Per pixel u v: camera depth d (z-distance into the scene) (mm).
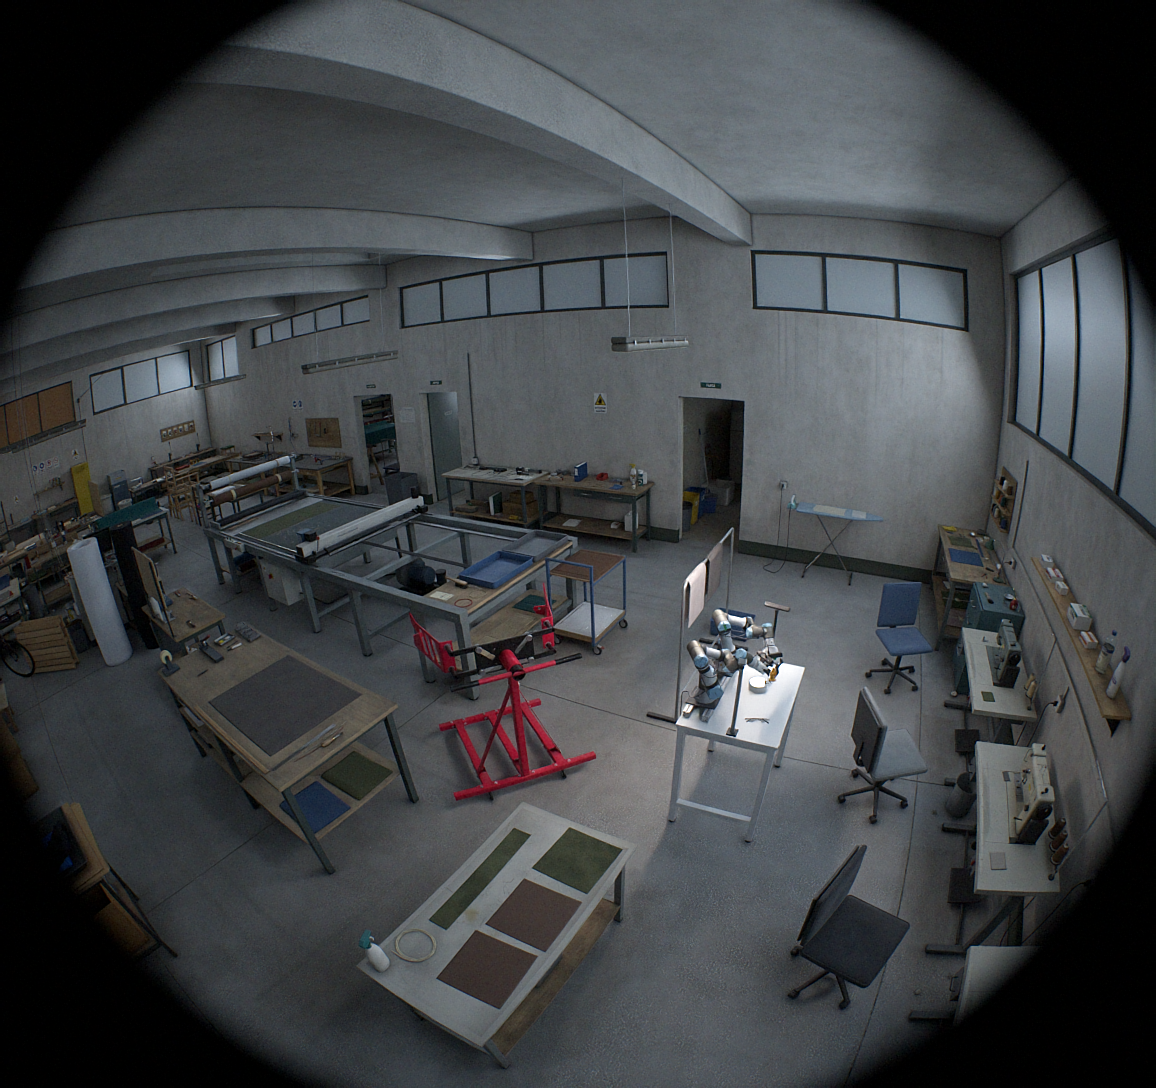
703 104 2621
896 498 6221
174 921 2127
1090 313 2391
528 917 1992
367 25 1197
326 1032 1718
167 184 2412
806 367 6270
